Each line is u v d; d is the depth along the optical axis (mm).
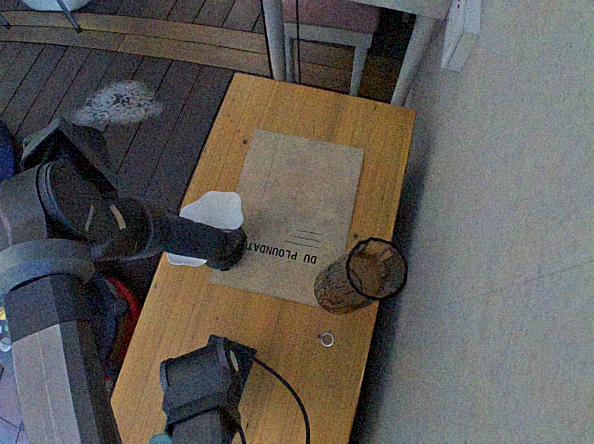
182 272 574
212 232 359
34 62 1452
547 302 207
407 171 885
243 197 607
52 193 186
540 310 212
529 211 256
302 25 963
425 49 753
